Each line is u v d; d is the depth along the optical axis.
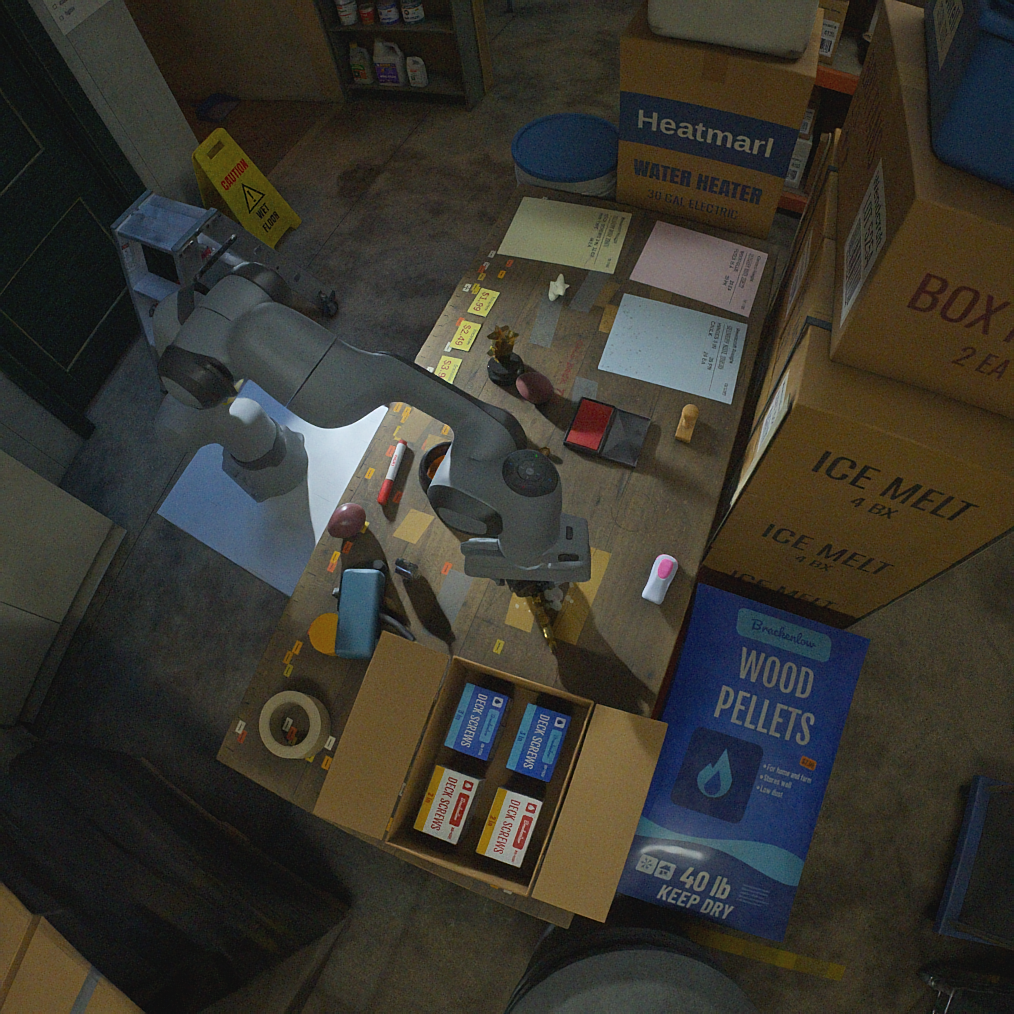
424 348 1.317
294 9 2.706
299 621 1.100
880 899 1.481
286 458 1.281
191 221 1.800
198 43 3.070
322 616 1.063
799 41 0.940
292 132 3.183
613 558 1.094
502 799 0.868
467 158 2.889
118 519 2.248
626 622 1.046
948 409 0.747
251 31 2.907
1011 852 1.334
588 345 1.280
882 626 1.815
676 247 1.373
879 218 0.649
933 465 0.751
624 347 1.269
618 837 0.780
